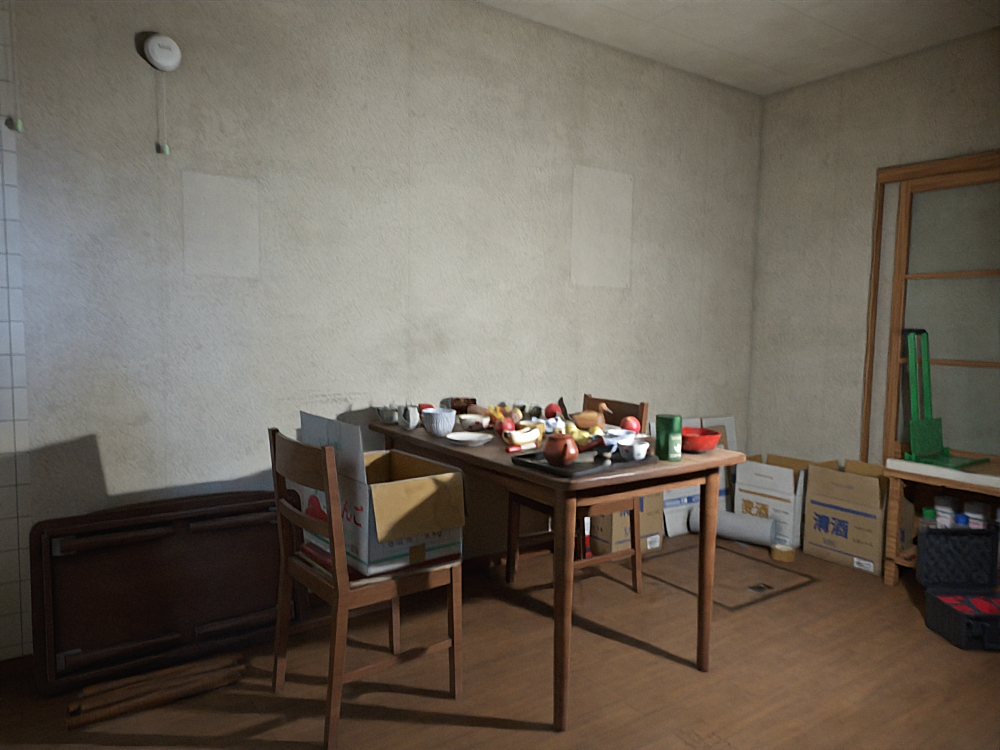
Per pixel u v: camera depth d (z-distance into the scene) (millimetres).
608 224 3467
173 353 2368
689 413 3931
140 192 2276
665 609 2758
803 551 3482
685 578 3100
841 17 3049
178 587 2295
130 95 2240
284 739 1870
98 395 2251
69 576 2134
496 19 3002
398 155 2787
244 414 2518
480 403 3106
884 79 3531
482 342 3088
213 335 2437
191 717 1968
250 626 2403
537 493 1969
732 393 4141
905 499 3249
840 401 3768
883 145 3544
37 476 2174
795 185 3939
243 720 1956
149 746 1835
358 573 1871
